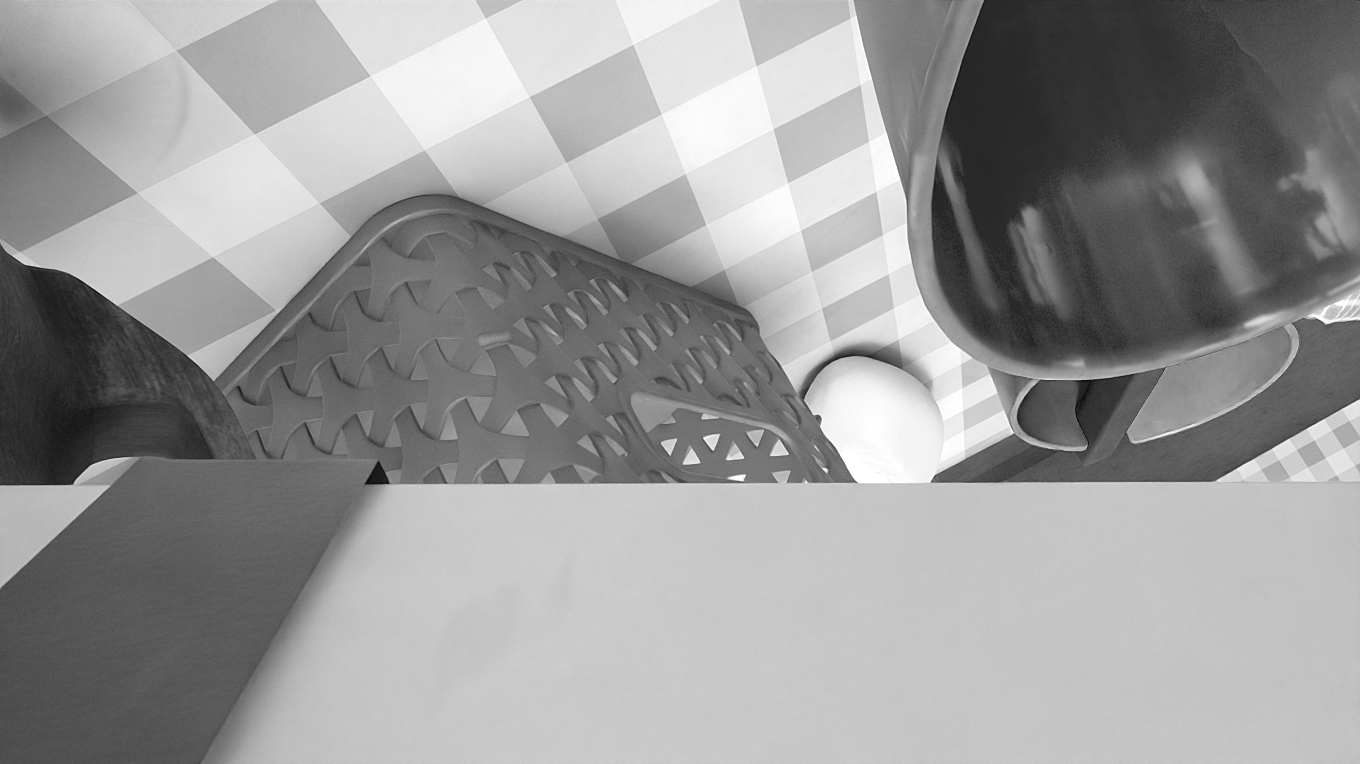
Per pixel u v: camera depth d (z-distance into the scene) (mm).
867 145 454
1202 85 350
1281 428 2887
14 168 297
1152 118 344
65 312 259
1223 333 342
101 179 311
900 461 622
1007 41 319
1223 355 554
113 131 301
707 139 408
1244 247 350
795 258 499
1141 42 344
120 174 312
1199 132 349
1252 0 351
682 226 444
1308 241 354
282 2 292
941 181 277
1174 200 344
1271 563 53
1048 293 307
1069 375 305
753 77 393
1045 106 325
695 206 437
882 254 529
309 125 327
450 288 359
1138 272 333
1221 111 351
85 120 295
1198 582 51
